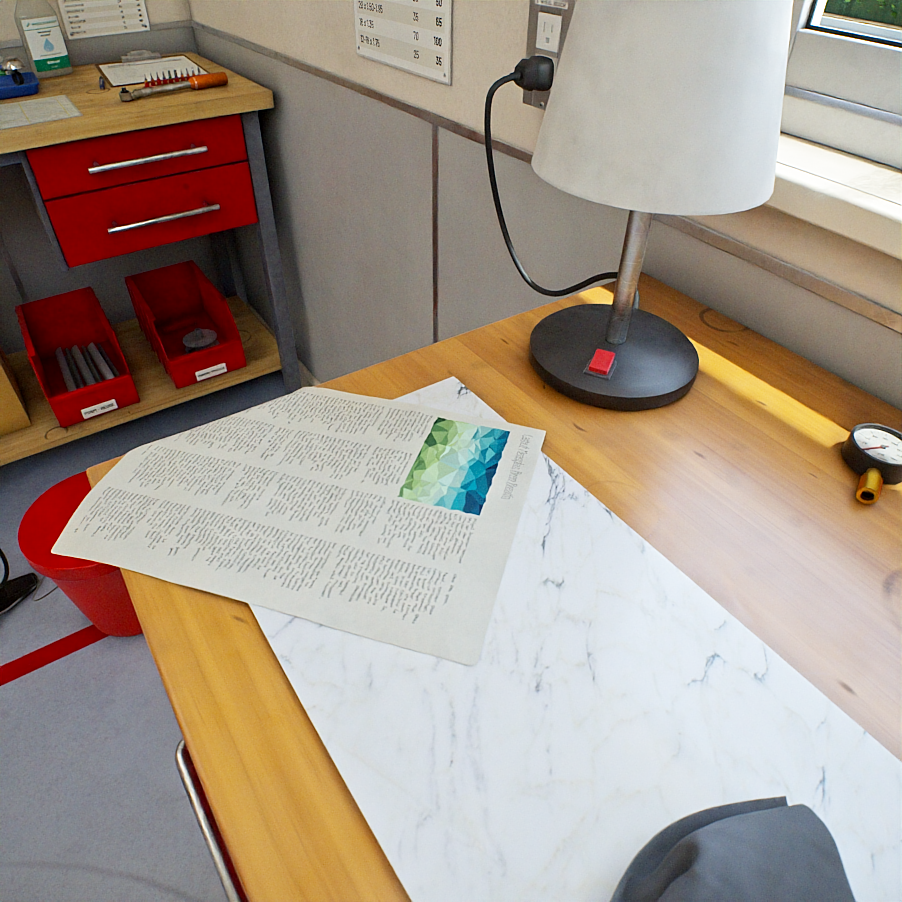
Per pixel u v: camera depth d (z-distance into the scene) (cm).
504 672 34.4
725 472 47.0
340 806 29.3
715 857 25.1
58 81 144.0
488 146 69.3
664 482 46.1
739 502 44.7
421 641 35.7
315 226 147.7
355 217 128.5
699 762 30.8
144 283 187.6
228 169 141.0
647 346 55.6
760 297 61.2
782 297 59.2
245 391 202.6
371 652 35.2
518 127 80.3
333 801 29.5
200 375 174.3
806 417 52.2
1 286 176.9
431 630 36.2
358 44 103.1
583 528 42.3
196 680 33.9
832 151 58.0
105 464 46.4
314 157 134.2
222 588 38.1
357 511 42.9
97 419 163.0
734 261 62.1
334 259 145.5
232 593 37.8
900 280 50.1
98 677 128.3
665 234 67.7
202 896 99.9
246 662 34.8
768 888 25.3
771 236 58.0
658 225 68.0
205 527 41.7
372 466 46.3
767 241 58.5
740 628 36.7
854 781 30.1
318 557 40.0
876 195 49.2
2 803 109.0
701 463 47.7
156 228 139.1
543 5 64.1
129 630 133.8
